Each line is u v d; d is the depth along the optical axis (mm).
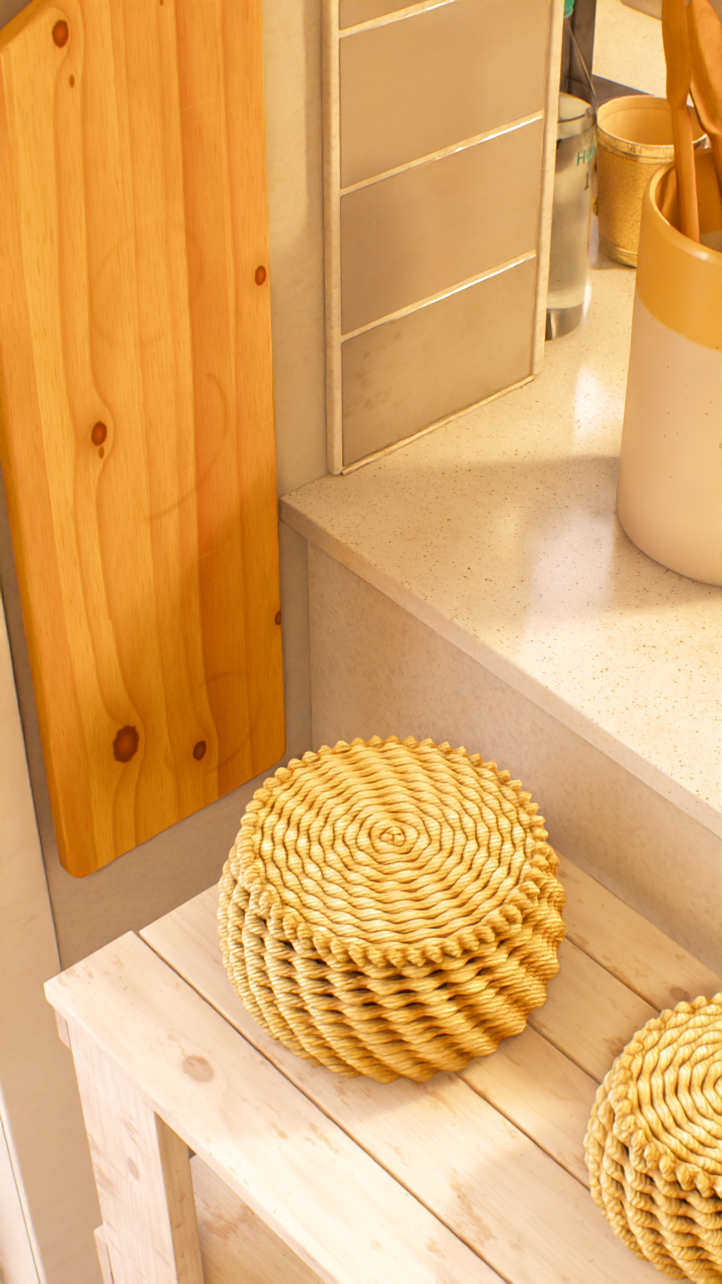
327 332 1273
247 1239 1344
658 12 1930
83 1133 1532
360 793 1153
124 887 1429
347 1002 1081
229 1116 1119
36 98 991
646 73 1828
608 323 1493
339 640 1394
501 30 1229
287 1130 1112
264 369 1207
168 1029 1165
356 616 1363
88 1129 1261
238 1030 1169
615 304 1514
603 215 1545
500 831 1138
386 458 1361
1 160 996
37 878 1339
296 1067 1145
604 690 1187
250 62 1074
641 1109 1020
